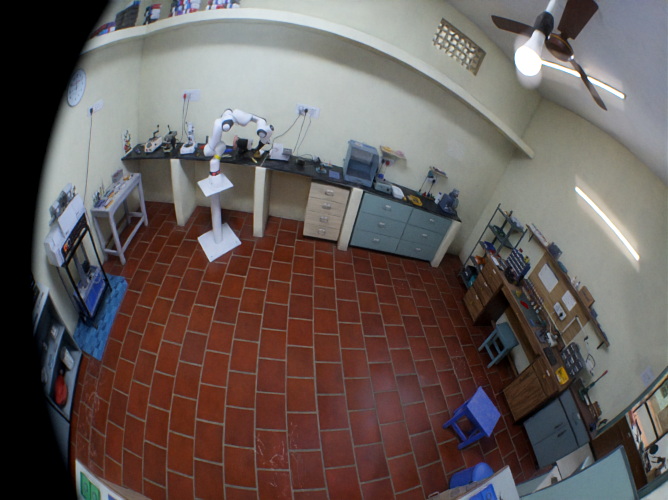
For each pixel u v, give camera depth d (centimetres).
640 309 137.0
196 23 73.5
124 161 90.7
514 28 94.1
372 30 170.2
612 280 173.5
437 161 299.0
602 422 145.9
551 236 256.3
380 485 139.2
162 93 101.4
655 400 591.7
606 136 167.8
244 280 195.2
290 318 198.4
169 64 86.3
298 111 204.8
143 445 54.1
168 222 171.9
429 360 242.1
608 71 80.6
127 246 114.6
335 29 136.0
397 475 149.5
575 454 224.3
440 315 298.7
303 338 192.4
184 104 130.7
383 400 189.8
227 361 141.2
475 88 238.4
